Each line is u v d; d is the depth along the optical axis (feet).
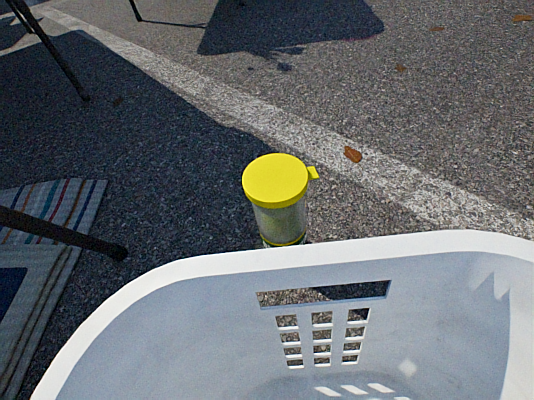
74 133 2.856
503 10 3.423
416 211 1.700
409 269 0.671
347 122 2.371
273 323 0.853
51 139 2.839
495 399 0.817
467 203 1.689
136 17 5.200
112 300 0.661
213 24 4.552
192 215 1.919
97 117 3.014
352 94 2.644
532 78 2.430
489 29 3.142
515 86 2.388
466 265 0.657
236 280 0.684
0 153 2.792
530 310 0.649
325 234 1.679
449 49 2.964
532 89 2.330
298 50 3.454
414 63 2.869
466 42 3.015
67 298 1.628
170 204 2.015
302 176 1.115
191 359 0.862
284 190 1.079
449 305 0.770
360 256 0.651
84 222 1.967
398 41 3.249
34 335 1.475
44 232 1.212
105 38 4.834
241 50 3.692
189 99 3.004
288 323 1.376
